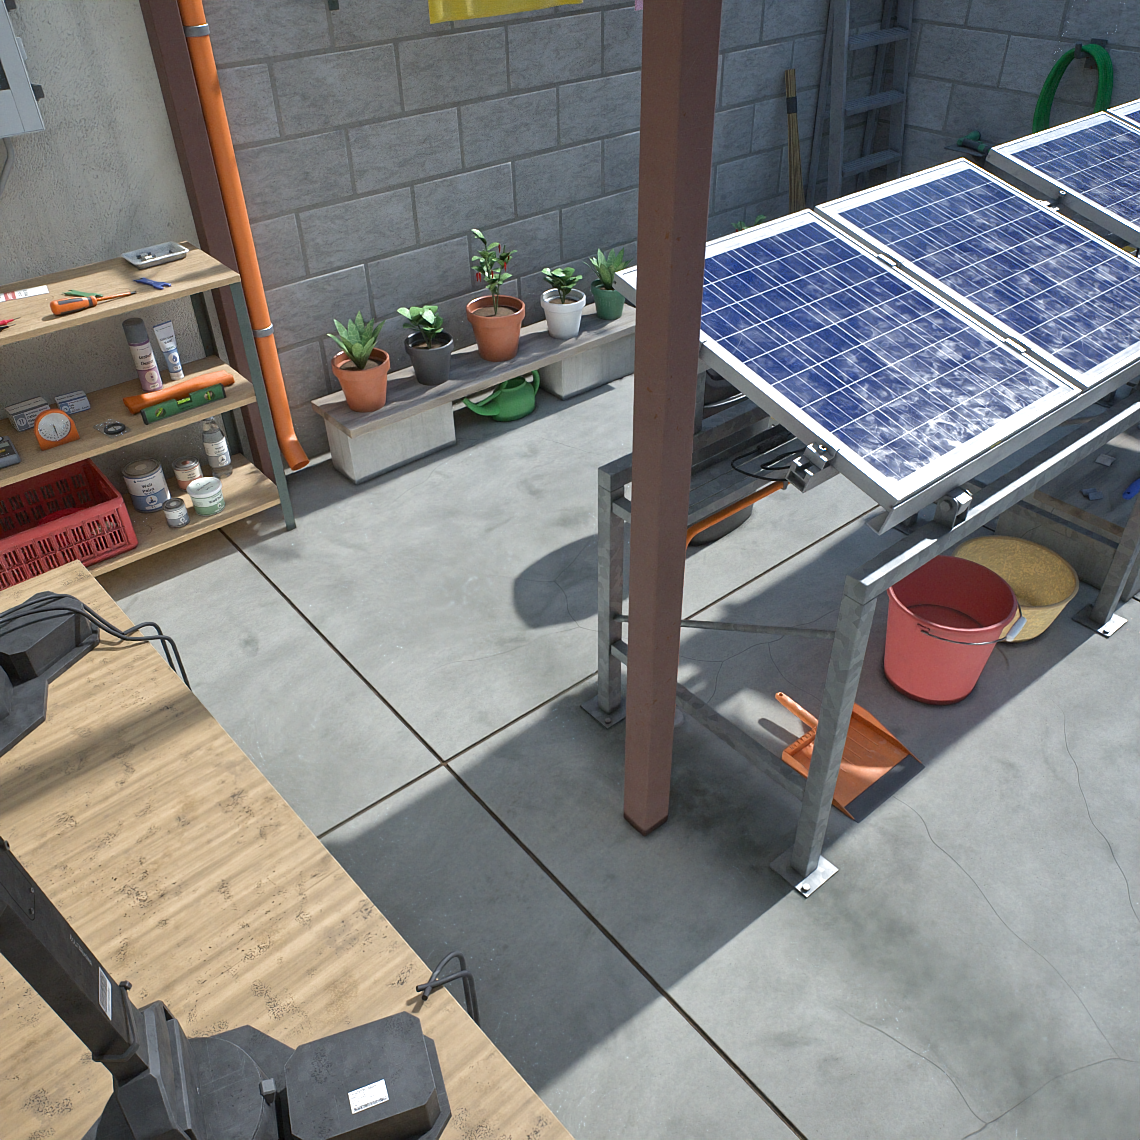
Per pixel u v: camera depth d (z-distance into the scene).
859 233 2.004
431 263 3.291
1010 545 2.639
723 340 1.690
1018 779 2.177
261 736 2.327
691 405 1.492
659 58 1.194
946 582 2.418
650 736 1.886
